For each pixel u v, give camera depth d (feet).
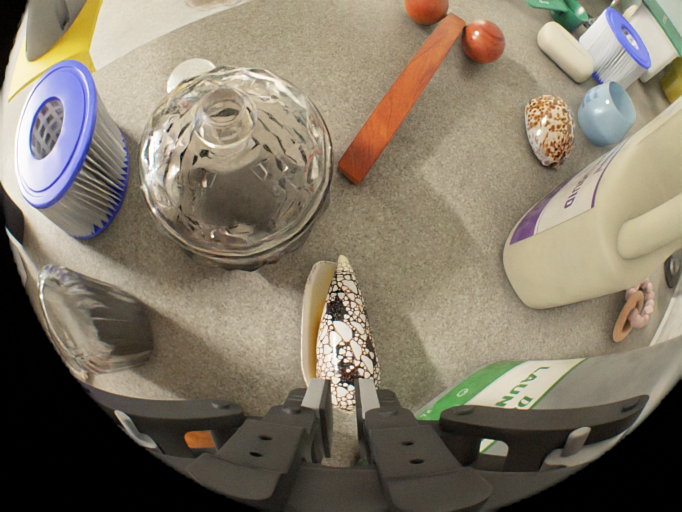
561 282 0.703
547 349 0.826
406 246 0.859
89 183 0.514
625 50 1.258
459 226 0.920
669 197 0.562
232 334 0.654
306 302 0.711
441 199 0.939
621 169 0.621
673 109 0.552
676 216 0.419
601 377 0.356
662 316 1.000
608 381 0.327
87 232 0.584
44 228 0.542
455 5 1.311
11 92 0.934
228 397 0.575
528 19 1.442
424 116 1.035
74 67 0.514
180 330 0.615
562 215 0.719
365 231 0.847
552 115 1.046
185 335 0.614
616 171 0.626
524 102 1.189
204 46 0.930
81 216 0.526
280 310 0.712
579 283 0.655
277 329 0.691
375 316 0.765
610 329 0.905
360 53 1.068
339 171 0.893
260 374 0.630
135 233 0.671
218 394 0.571
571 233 0.664
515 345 0.812
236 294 0.698
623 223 0.574
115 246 0.637
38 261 0.481
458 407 0.228
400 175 0.935
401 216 0.888
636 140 0.649
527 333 0.835
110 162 0.621
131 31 4.047
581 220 0.644
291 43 1.015
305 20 1.068
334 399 0.544
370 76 1.041
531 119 1.096
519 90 1.207
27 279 0.397
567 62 1.288
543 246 0.746
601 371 0.376
